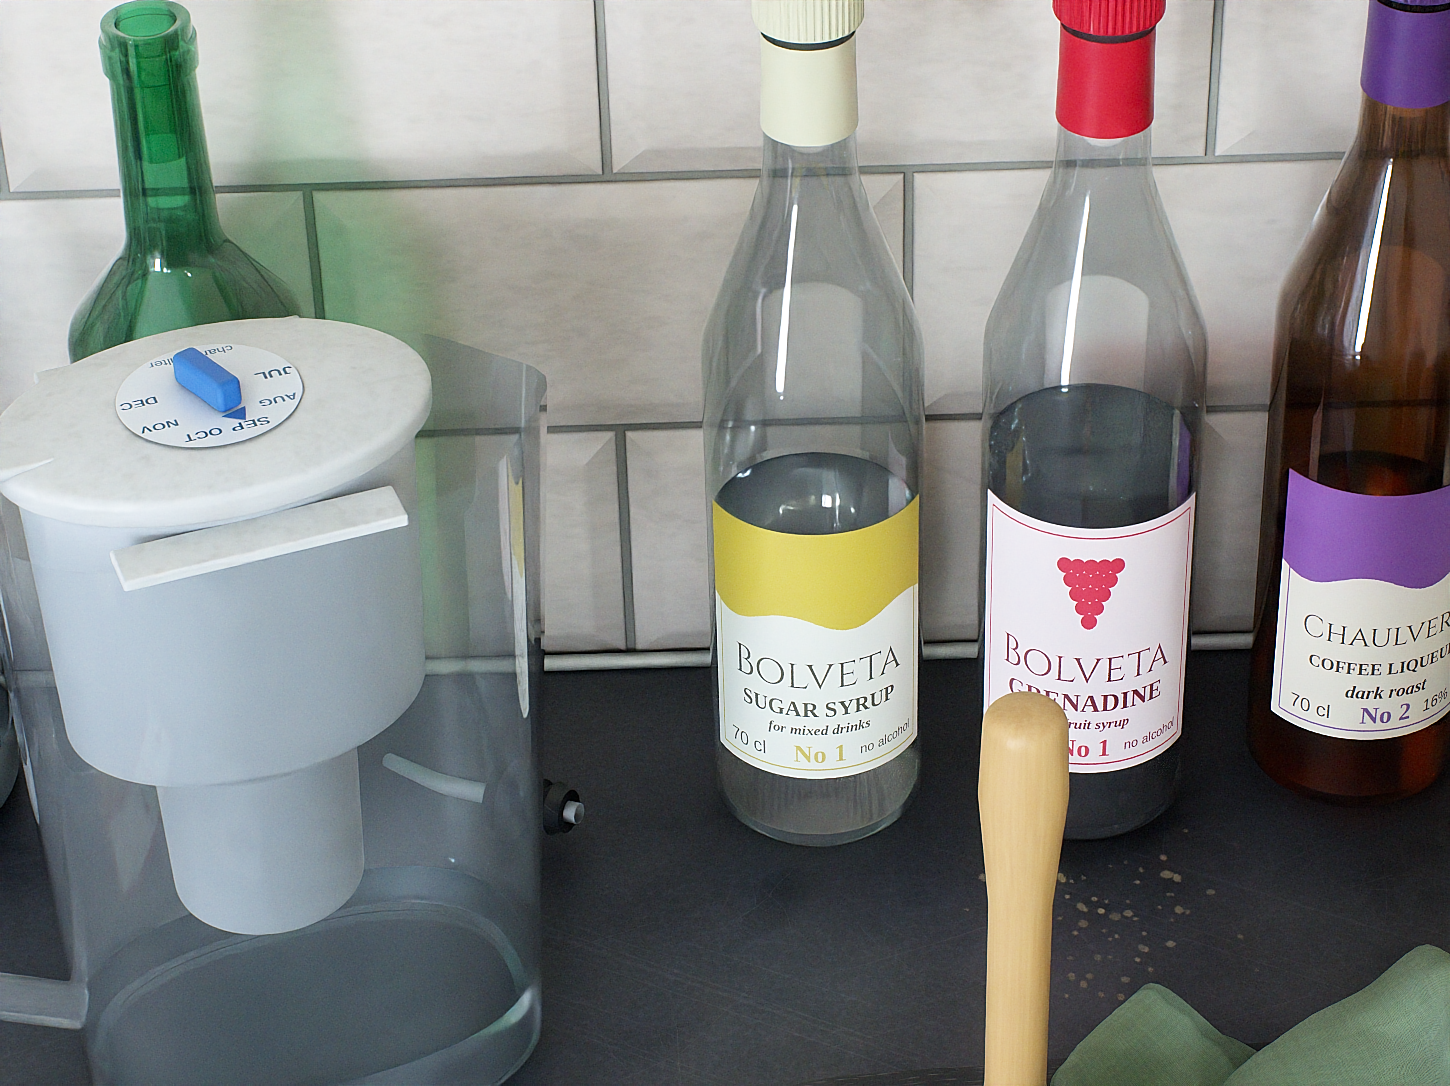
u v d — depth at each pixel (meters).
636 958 1.230
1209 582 1.342
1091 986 1.214
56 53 1.207
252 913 1.122
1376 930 1.232
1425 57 1.130
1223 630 1.357
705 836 1.279
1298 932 1.232
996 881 1.033
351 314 1.268
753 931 1.239
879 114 1.226
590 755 1.316
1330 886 1.250
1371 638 1.232
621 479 1.315
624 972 1.225
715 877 1.262
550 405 1.291
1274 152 1.240
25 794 1.307
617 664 1.352
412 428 1.045
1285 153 1.241
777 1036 1.199
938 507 1.319
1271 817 1.280
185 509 1.013
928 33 1.208
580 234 1.251
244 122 1.223
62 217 1.246
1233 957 1.223
